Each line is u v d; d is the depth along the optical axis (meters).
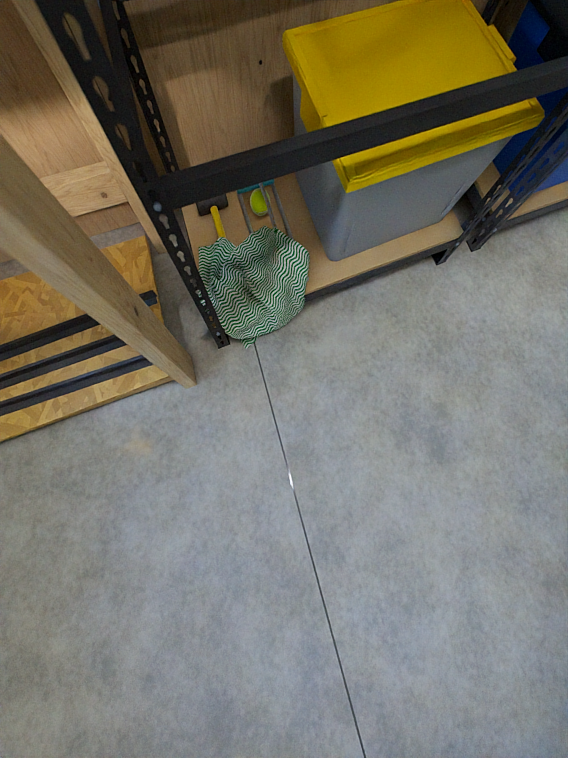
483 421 0.862
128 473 0.792
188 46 0.634
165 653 0.698
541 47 0.711
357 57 0.612
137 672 0.687
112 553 0.744
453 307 0.949
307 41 0.618
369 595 0.743
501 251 1.008
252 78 0.730
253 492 0.792
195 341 0.889
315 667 0.702
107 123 0.294
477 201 0.934
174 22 0.595
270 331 0.855
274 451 0.820
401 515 0.791
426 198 0.717
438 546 0.776
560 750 0.681
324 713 0.681
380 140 0.448
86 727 0.659
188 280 0.555
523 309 0.957
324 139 0.411
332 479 0.807
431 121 0.454
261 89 0.759
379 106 0.581
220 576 0.741
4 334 0.796
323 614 0.729
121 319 0.447
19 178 0.283
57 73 0.507
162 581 0.734
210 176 0.391
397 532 0.781
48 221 0.313
